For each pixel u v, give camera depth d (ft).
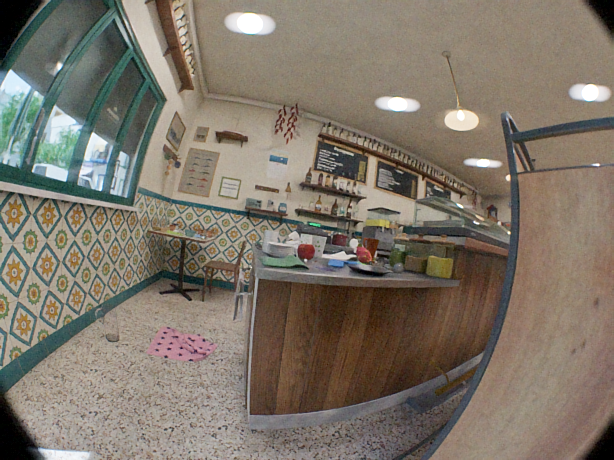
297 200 9.994
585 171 0.416
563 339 0.430
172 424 1.536
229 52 5.574
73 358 1.338
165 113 5.276
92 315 2.690
